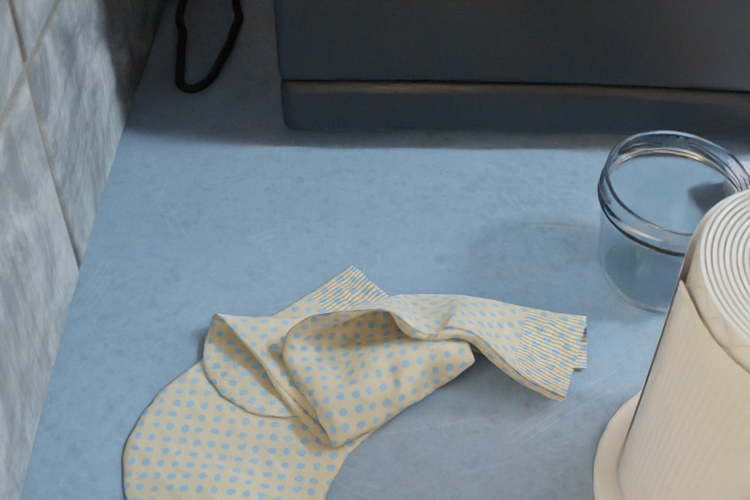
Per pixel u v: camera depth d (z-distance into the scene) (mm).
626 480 431
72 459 466
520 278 544
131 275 548
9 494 432
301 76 576
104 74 579
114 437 475
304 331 486
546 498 451
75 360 508
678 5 532
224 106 648
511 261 552
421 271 548
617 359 505
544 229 569
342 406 465
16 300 445
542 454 467
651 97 580
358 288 535
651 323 521
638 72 567
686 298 352
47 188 486
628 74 568
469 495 453
